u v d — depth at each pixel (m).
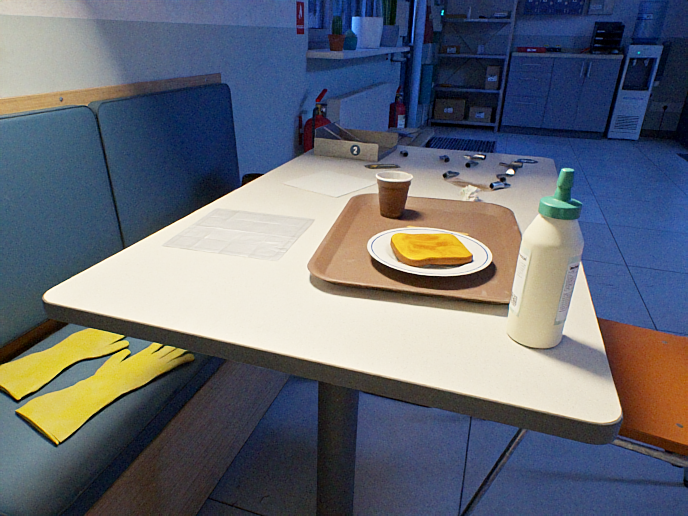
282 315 0.640
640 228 3.151
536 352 0.578
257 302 0.669
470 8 5.851
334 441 0.869
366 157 1.421
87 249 1.201
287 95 2.318
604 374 0.544
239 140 1.959
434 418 1.551
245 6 1.856
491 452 1.430
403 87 5.431
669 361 1.086
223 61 1.770
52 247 1.109
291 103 2.374
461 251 0.766
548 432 0.494
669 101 5.888
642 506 1.281
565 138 5.901
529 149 5.287
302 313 0.646
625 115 5.739
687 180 4.246
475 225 0.950
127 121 1.292
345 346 0.580
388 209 0.967
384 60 3.922
